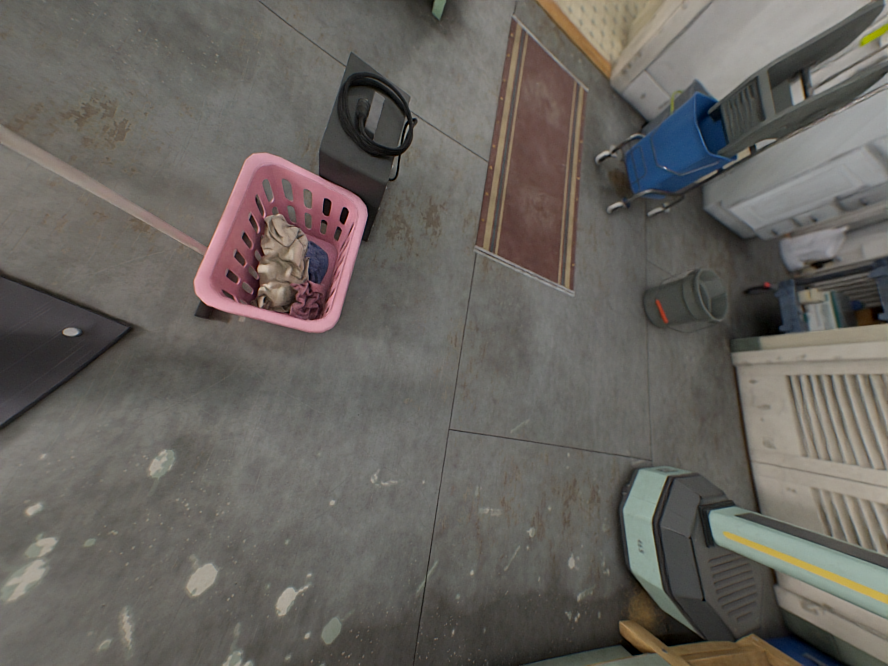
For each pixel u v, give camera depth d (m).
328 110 0.963
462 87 1.269
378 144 0.650
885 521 1.503
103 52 0.738
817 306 2.074
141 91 0.752
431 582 0.860
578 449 1.229
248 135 0.838
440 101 1.197
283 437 0.749
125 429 0.632
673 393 1.635
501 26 1.453
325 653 0.724
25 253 0.623
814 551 0.904
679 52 1.725
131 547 0.613
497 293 1.168
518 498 1.048
